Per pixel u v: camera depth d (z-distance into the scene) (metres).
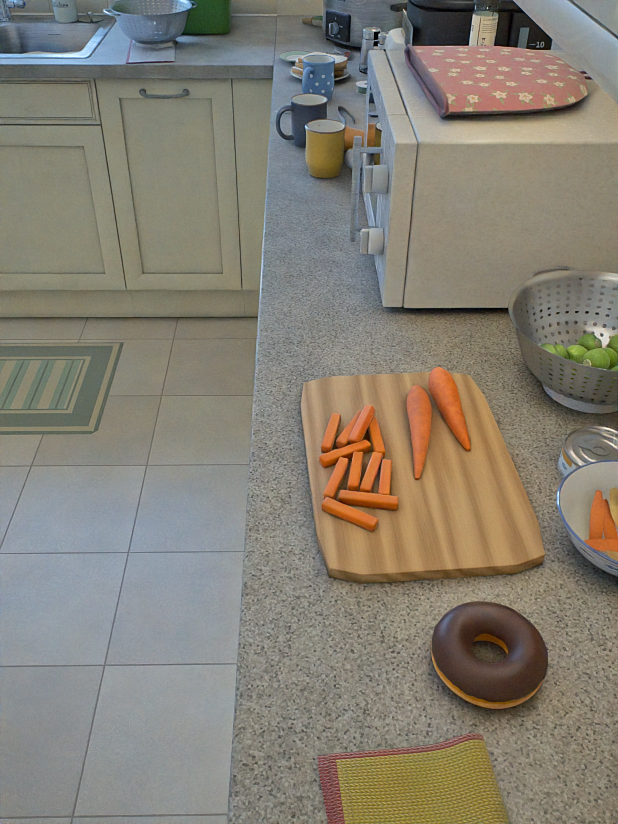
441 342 1.161
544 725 0.690
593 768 0.660
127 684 1.737
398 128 1.093
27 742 1.631
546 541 0.858
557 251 1.154
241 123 2.430
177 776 1.578
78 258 2.708
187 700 1.708
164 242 2.678
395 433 0.973
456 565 0.810
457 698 0.710
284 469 0.944
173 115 2.419
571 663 0.739
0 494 2.194
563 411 1.036
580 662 0.740
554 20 0.744
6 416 2.453
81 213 2.608
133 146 2.475
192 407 2.507
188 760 1.604
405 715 0.696
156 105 2.400
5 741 1.632
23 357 2.704
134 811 1.523
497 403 1.048
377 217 1.275
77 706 1.695
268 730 0.684
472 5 1.436
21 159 2.494
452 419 0.971
